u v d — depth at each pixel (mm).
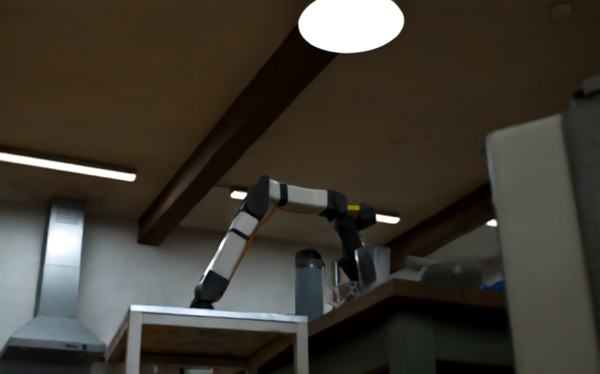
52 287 6451
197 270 7334
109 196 6793
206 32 4652
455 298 1804
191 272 7302
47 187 6601
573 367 1051
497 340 1905
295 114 5557
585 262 1089
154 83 5152
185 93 5273
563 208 1130
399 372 1778
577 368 1048
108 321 6815
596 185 1100
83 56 4855
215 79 5122
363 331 1979
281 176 6487
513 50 4881
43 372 6431
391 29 3313
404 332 1788
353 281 2113
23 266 6684
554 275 1104
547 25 4650
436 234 7226
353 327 1988
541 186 1158
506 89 5301
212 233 7538
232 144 5455
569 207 1126
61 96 5279
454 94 5348
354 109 5508
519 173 1182
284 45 4706
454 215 7016
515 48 4861
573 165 1135
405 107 5496
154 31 4633
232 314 1870
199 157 5885
